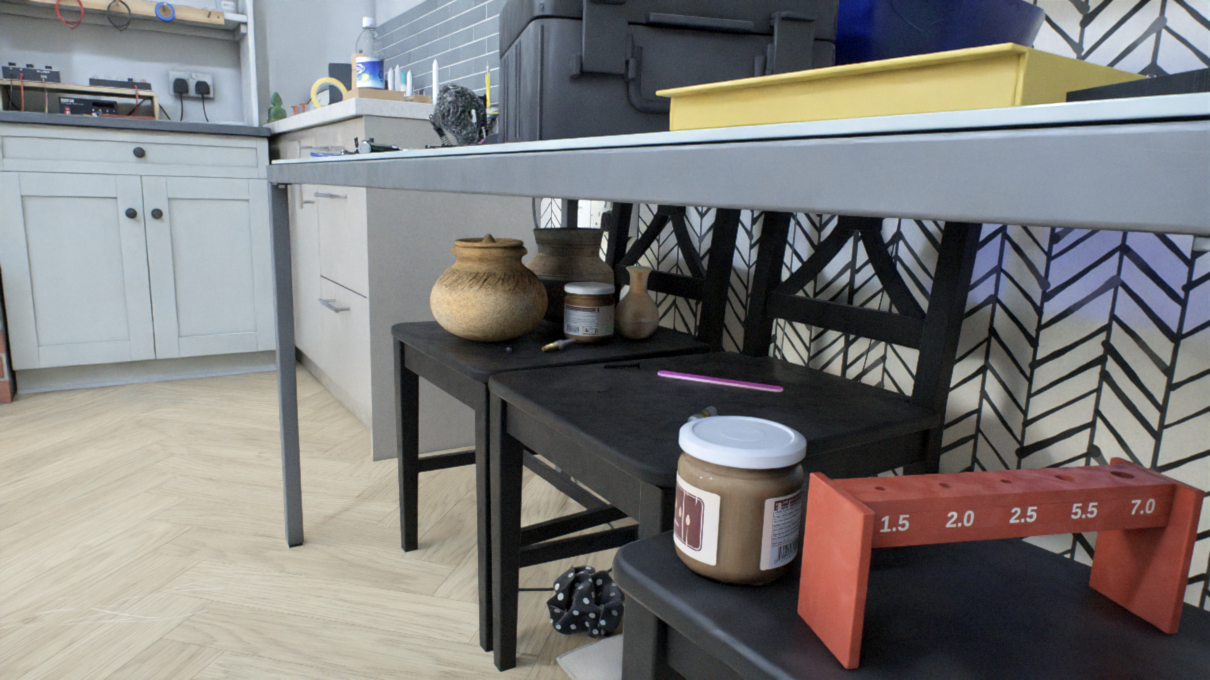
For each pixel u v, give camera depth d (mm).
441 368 1259
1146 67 862
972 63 291
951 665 435
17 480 1786
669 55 625
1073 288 946
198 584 1356
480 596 1181
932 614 488
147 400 2448
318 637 1210
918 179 272
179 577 1378
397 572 1419
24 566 1399
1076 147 227
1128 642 463
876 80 325
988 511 441
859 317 1078
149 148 2496
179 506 1673
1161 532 475
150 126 2456
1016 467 1025
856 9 723
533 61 613
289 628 1232
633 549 563
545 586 1386
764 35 673
